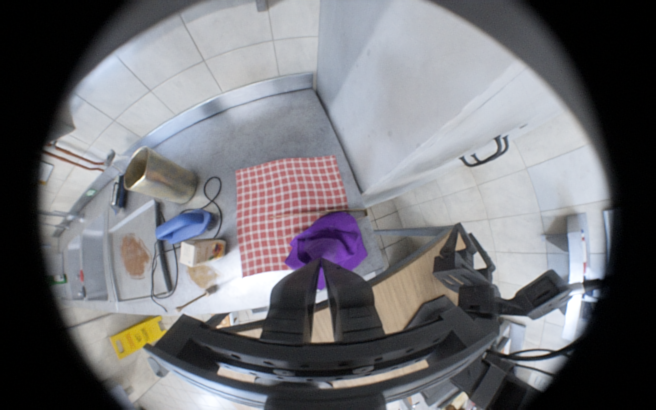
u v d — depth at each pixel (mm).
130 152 232
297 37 220
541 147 158
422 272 263
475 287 100
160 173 168
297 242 256
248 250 265
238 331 202
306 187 307
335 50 197
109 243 176
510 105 59
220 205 280
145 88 138
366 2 76
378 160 227
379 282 255
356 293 58
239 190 290
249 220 279
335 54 204
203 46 149
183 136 310
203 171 293
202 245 185
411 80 102
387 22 78
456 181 601
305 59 290
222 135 321
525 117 84
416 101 110
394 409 672
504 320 288
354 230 274
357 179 344
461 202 598
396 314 237
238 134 325
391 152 186
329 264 105
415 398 279
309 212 295
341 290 60
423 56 74
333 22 150
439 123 97
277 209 290
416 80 97
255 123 337
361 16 98
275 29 183
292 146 328
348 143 325
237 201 284
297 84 358
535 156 188
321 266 122
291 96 372
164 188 185
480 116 81
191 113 285
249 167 304
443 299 242
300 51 261
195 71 192
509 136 183
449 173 634
